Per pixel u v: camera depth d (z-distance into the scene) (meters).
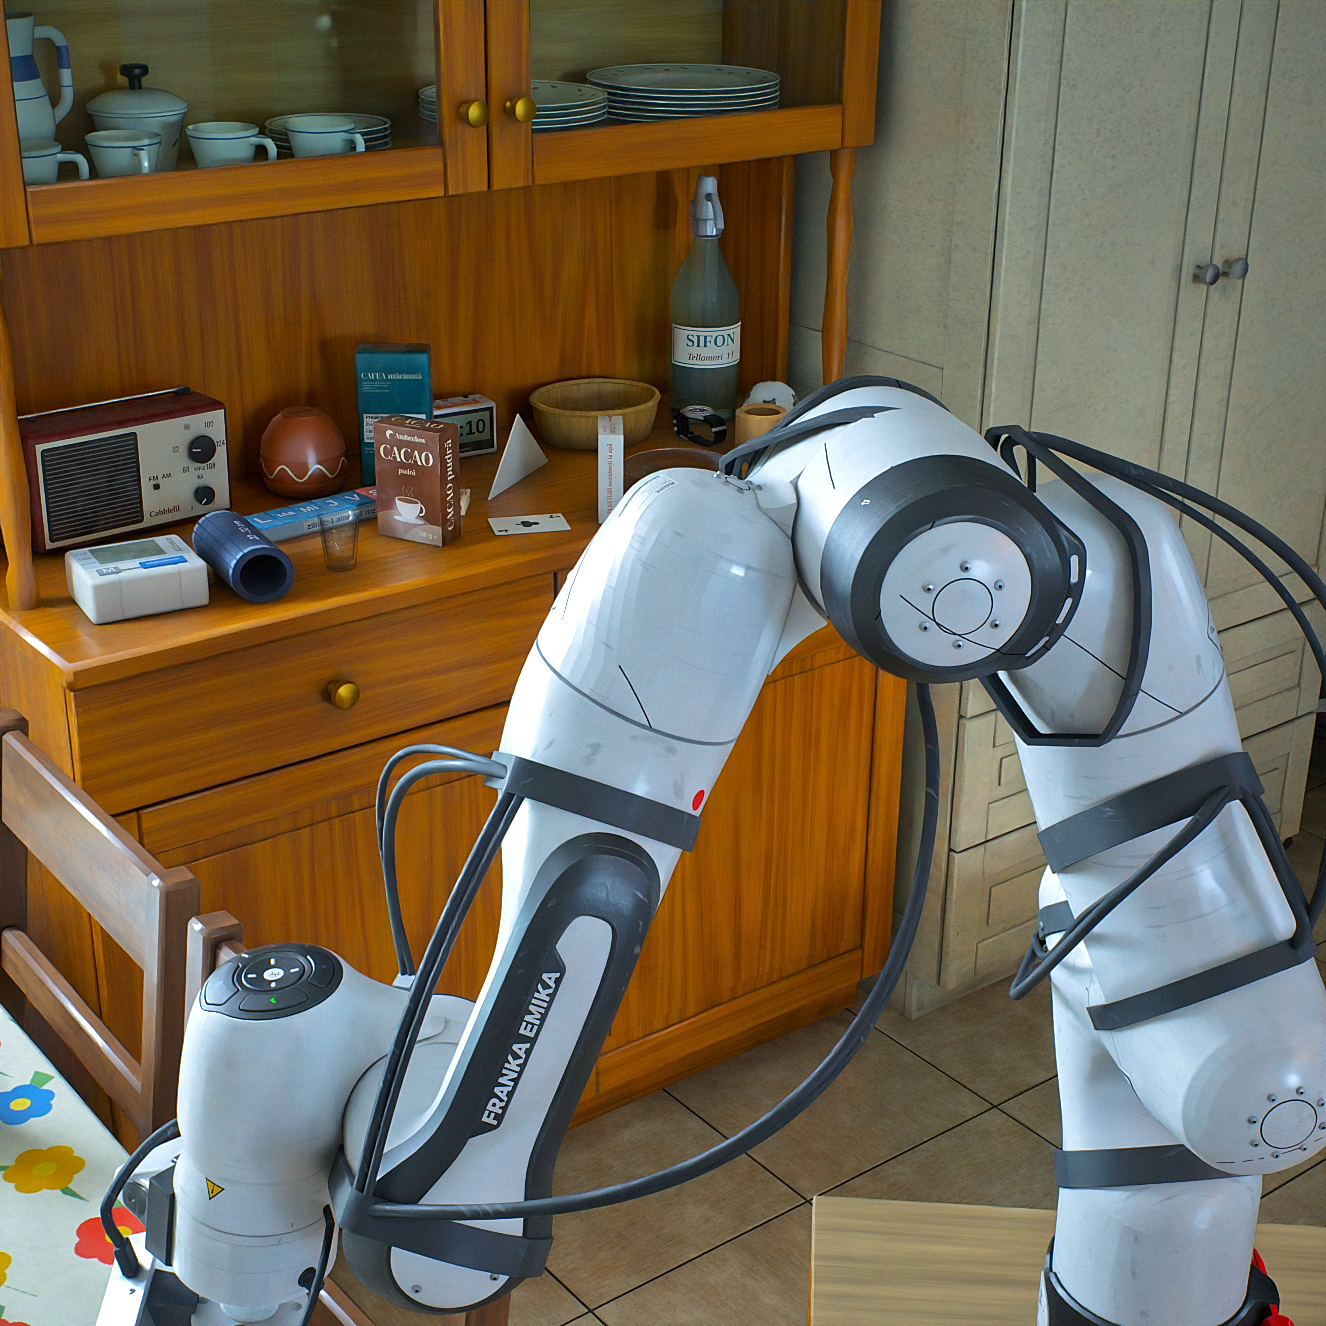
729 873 2.634
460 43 2.142
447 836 2.325
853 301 2.687
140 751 2.042
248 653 2.082
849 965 2.841
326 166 2.093
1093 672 0.979
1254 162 2.703
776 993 2.764
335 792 2.205
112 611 2.036
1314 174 2.785
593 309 2.713
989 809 2.793
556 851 0.946
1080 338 2.597
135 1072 1.586
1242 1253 1.144
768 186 2.693
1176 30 2.523
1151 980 1.029
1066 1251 1.173
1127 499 0.977
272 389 2.458
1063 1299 1.175
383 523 2.281
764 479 0.991
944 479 0.888
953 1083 2.804
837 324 2.633
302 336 2.460
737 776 2.586
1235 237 2.720
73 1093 1.490
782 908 2.720
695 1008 2.683
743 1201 2.565
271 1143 1.022
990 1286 1.389
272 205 2.070
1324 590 0.957
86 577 2.029
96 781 2.022
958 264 2.516
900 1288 1.385
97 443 2.202
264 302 2.415
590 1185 2.591
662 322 2.791
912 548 0.882
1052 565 0.905
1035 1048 2.885
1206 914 1.020
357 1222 0.955
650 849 0.961
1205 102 2.595
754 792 2.614
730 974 2.698
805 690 2.612
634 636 0.941
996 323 2.495
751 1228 2.521
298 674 2.128
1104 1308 1.154
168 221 2.007
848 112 2.499
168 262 2.326
